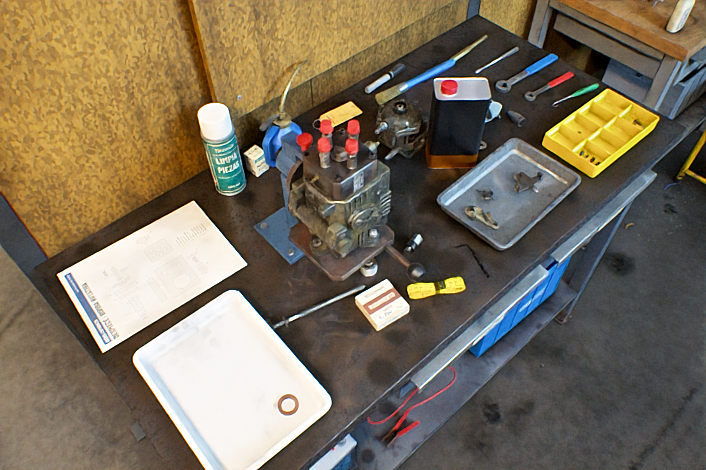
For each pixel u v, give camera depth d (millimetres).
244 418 952
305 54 1244
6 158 971
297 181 933
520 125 1377
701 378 1919
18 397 1901
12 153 973
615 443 1793
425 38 1568
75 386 1922
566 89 1457
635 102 1425
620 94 1444
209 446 925
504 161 1305
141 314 1075
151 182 1217
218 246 1168
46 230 1111
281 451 922
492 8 1704
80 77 974
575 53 2308
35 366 1967
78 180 1093
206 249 1164
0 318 2081
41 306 2109
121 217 1218
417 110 1278
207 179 1281
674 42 1540
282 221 1194
